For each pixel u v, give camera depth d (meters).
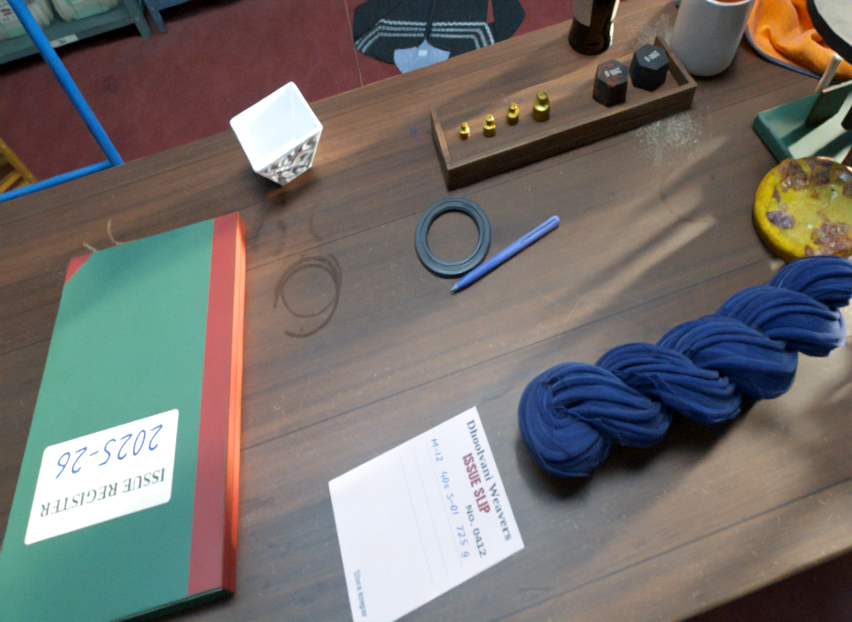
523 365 0.462
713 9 0.549
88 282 0.531
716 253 0.495
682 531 0.385
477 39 2.164
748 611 1.123
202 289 0.511
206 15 2.497
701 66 0.594
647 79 0.584
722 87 0.599
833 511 0.380
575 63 0.647
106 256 0.546
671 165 0.552
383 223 0.558
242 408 0.472
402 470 0.428
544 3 2.244
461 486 0.417
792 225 0.476
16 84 2.396
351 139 0.626
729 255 0.492
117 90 2.286
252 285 0.538
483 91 0.641
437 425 0.444
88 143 2.133
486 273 0.513
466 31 2.199
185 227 0.553
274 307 0.521
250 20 2.434
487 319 0.488
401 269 0.527
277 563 0.406
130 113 2.198
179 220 0.594
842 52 0.415
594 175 0.557
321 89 2.133
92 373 0.478
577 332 0.471
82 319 0.510
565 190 0.552
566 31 0.679
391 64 2.161
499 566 0.387
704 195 0.529
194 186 0.618
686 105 0.583
